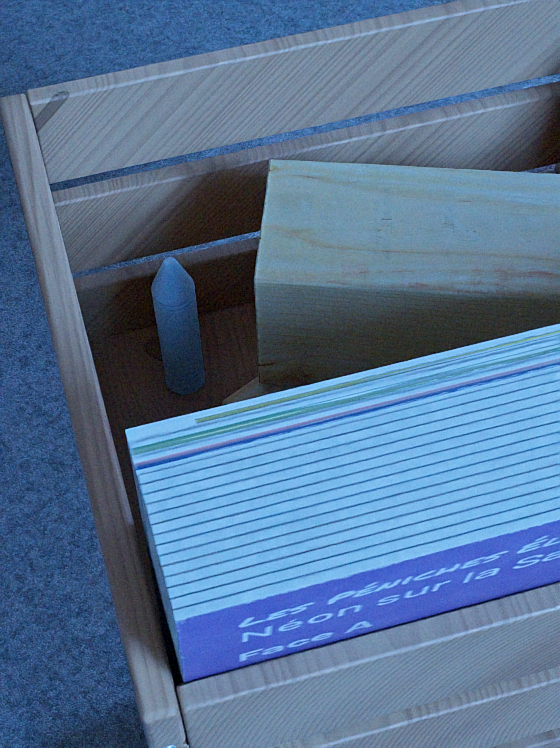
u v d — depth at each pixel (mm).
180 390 871
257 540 467
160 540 468
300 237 710
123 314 891
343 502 474
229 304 912
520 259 700
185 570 461
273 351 739
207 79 754
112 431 860
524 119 848
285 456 486
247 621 479
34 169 706
